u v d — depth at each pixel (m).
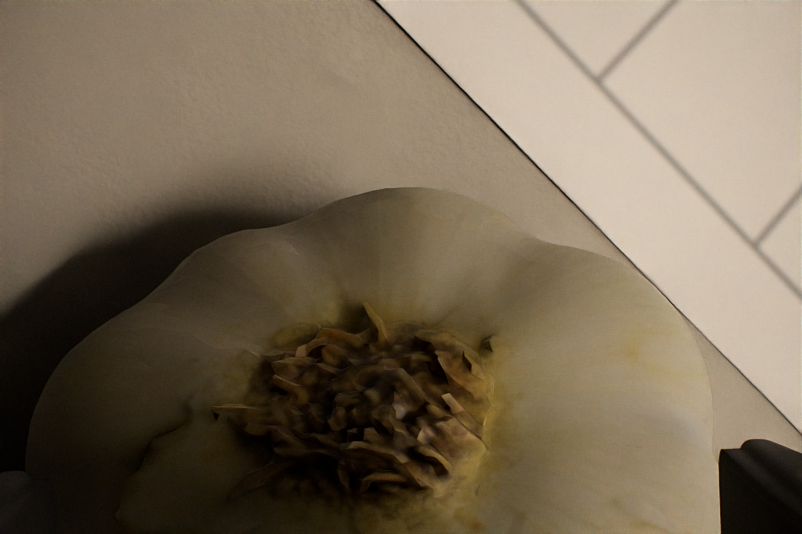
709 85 0.177
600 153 0.170
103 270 0.150
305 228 0.138
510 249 0.135
